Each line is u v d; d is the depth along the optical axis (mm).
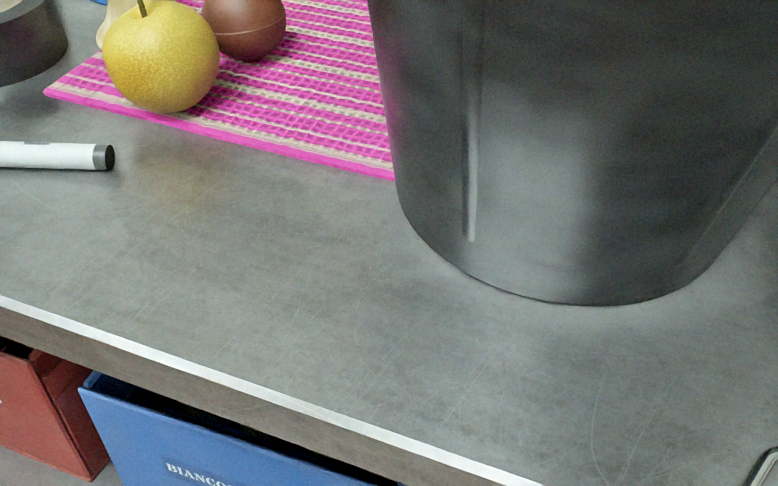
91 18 644
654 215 339
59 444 1013
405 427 345
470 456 334
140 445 895
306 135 513
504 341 384
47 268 418
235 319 392
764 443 341
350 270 420
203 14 554
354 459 365
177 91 493
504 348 380
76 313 394
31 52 561
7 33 540
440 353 377
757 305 405
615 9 257
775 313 400
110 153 483
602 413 352
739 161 320
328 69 579
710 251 390
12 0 603
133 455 923
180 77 487
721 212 353
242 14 540
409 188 414
